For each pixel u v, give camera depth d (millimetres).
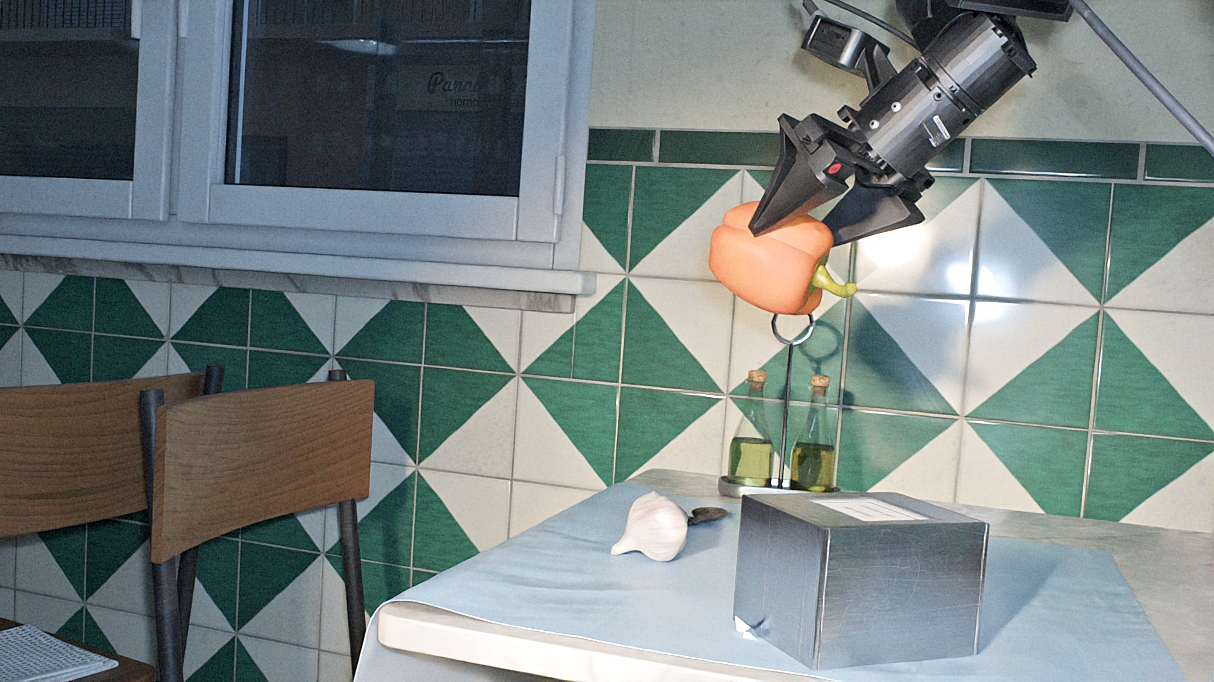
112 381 1189
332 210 1672
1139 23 1311
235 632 1743
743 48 1459
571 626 748
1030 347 1364
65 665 1347
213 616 1754
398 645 745
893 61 1401
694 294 1492
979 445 1387
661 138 1498
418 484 1632
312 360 1678
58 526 1139
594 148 1527
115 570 1810
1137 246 1322
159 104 1762
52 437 1124
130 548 1799
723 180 1474
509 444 1584
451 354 1607
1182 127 1302
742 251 772
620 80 1512
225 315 1724
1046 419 1361
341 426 1346
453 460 1612
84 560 1830
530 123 1568
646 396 1519
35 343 1843
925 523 716
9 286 1856
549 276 1491
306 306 1678
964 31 694
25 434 1098
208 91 1732
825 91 1429
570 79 1564
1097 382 1342
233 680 1749
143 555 1791
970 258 1382
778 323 1459
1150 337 1321
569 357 1551
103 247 1717
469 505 1608
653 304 1510
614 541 993
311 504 1313
